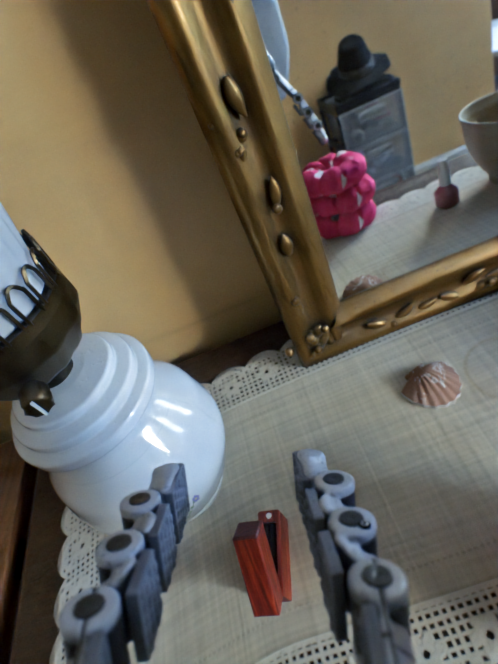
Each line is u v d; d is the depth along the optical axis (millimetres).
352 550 121
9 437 622
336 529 128
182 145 392
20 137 358
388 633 93
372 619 97
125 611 120
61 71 333
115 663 106
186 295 513
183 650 344
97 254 449
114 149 381
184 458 325
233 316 555
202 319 546
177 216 439
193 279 499
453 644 293
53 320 240
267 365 503
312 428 432
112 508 311
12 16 304
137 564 123
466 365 421
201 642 344
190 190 423
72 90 343
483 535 328
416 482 368
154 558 129
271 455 428
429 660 292
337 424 426
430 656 294
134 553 127
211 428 356
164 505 151
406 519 352
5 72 325
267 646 328
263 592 302
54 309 240
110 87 347
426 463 375
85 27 317
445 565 323
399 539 344
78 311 275
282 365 498
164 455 315
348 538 125
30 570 435
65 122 358
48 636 387
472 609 302
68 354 260
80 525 449
